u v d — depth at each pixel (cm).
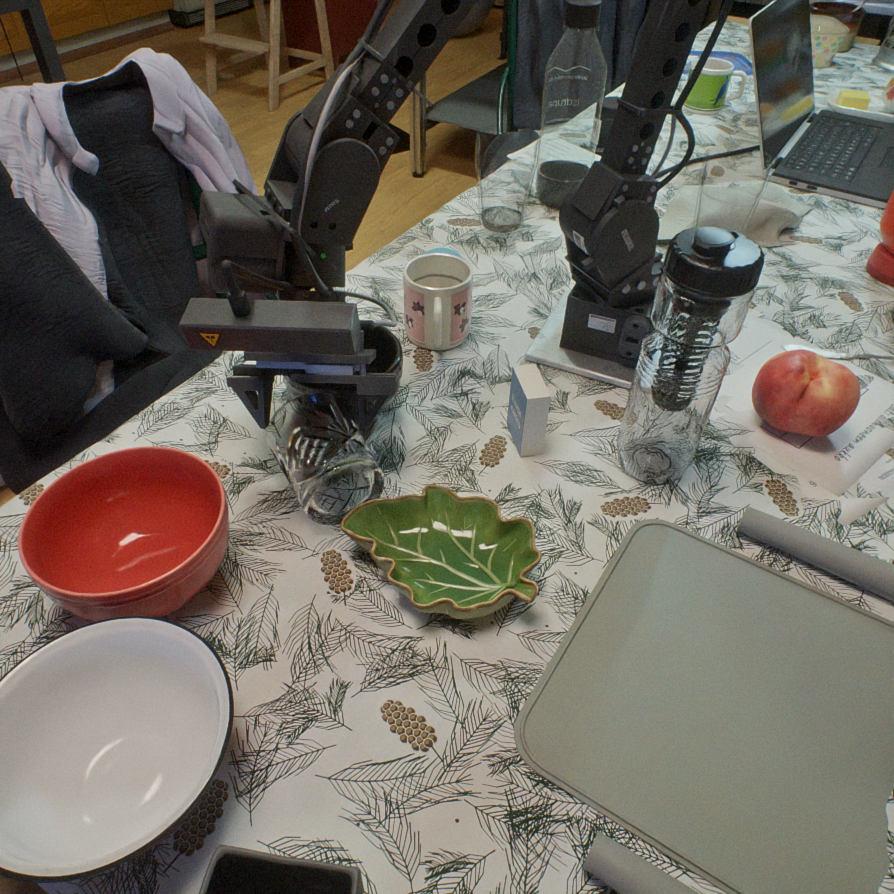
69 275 102.1
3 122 95.3
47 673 46.8
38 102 99.2
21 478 109.4
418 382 78.5
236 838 45.2
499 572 59.1
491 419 74.2
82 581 56.9
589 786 47.7
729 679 53.4
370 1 382.3
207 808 46.4
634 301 77.1
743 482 68.4
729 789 47.7
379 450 70.7
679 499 66.7
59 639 47.0
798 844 45.3
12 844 40.9
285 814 46.3
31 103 98.7
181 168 128.9
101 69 386.4
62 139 102.0
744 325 87.4
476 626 56.5
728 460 70.5
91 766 48.1
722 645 55.5
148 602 50.8
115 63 394.2
